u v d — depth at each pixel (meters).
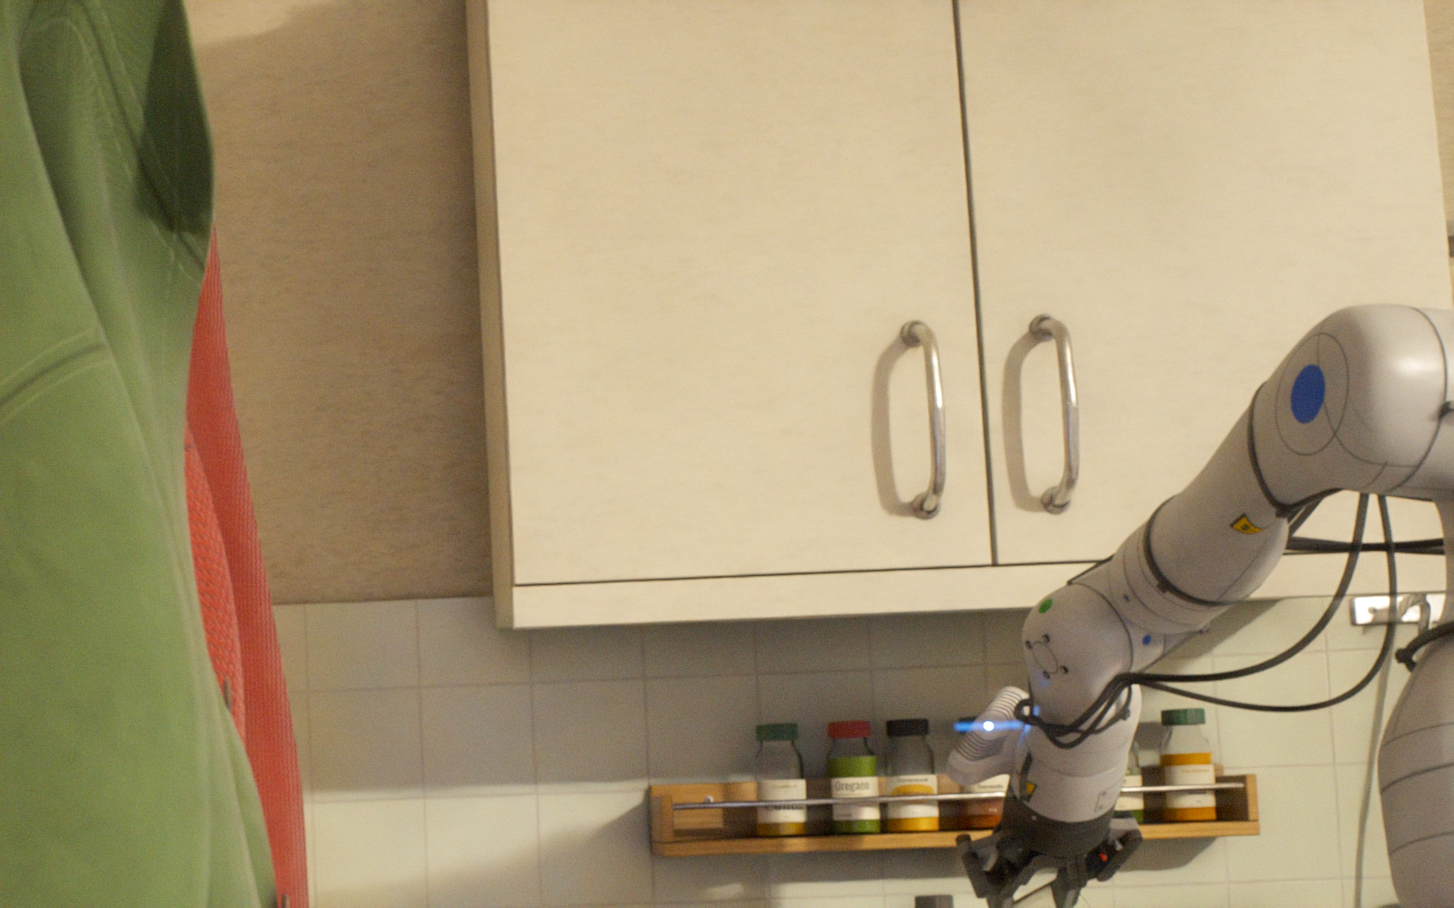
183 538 0.713
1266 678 1.592
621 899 1.626
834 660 1.623
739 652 1.630
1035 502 1.323
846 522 1.333
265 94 1.702
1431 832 0.796
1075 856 1.348
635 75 1.364
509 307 1.362
